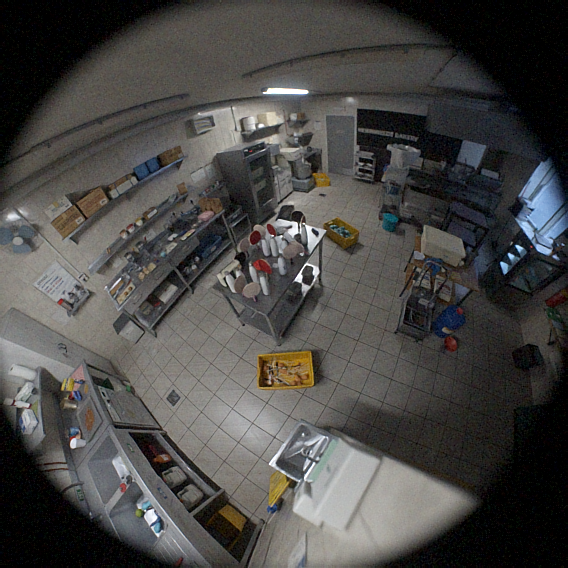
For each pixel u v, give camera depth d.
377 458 0.403
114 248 2.037
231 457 1.509
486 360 1.540
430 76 1.014
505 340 1.586
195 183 2.973
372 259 3.013
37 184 0.999
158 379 2.186
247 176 3.091
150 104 1.058
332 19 0.390
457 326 1.639
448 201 2.615
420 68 0.860
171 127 2.073
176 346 2.509
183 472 1.255
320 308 2.597
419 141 3.347
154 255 2.502
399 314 2.159
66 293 1.639
